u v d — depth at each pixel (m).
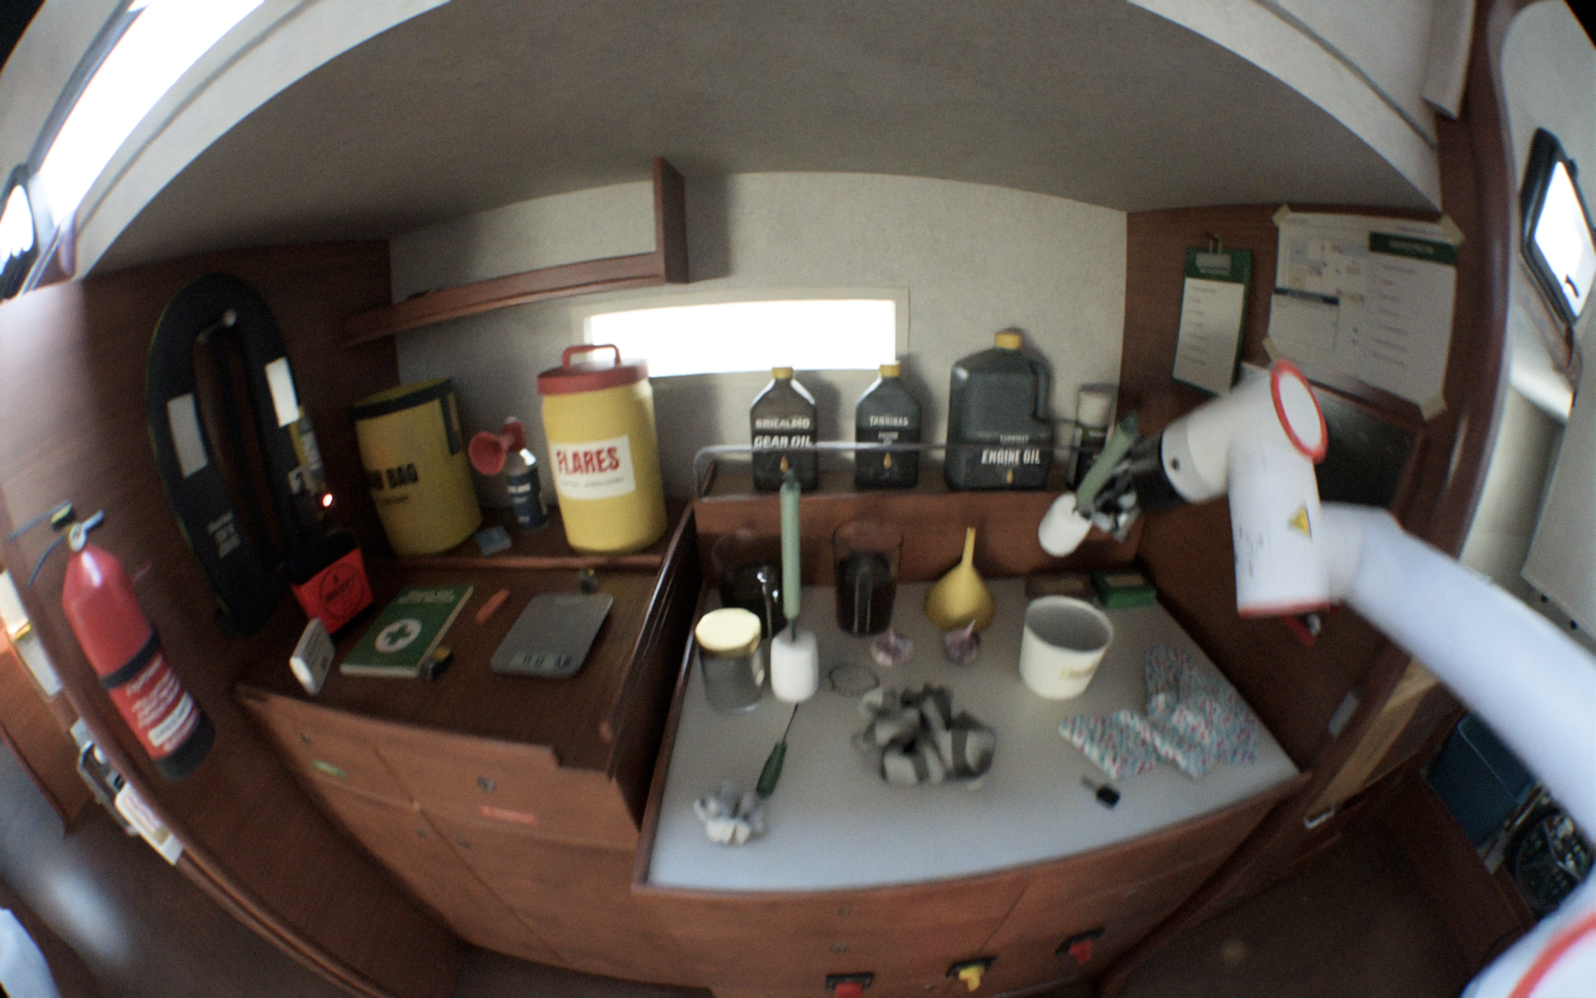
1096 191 0.705
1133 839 0.410
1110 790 0.485
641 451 0.794
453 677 0.551
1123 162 0.509
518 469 0.856
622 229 0.847
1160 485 0.413
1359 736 0.370
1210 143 0.347
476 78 0.273
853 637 0.782
